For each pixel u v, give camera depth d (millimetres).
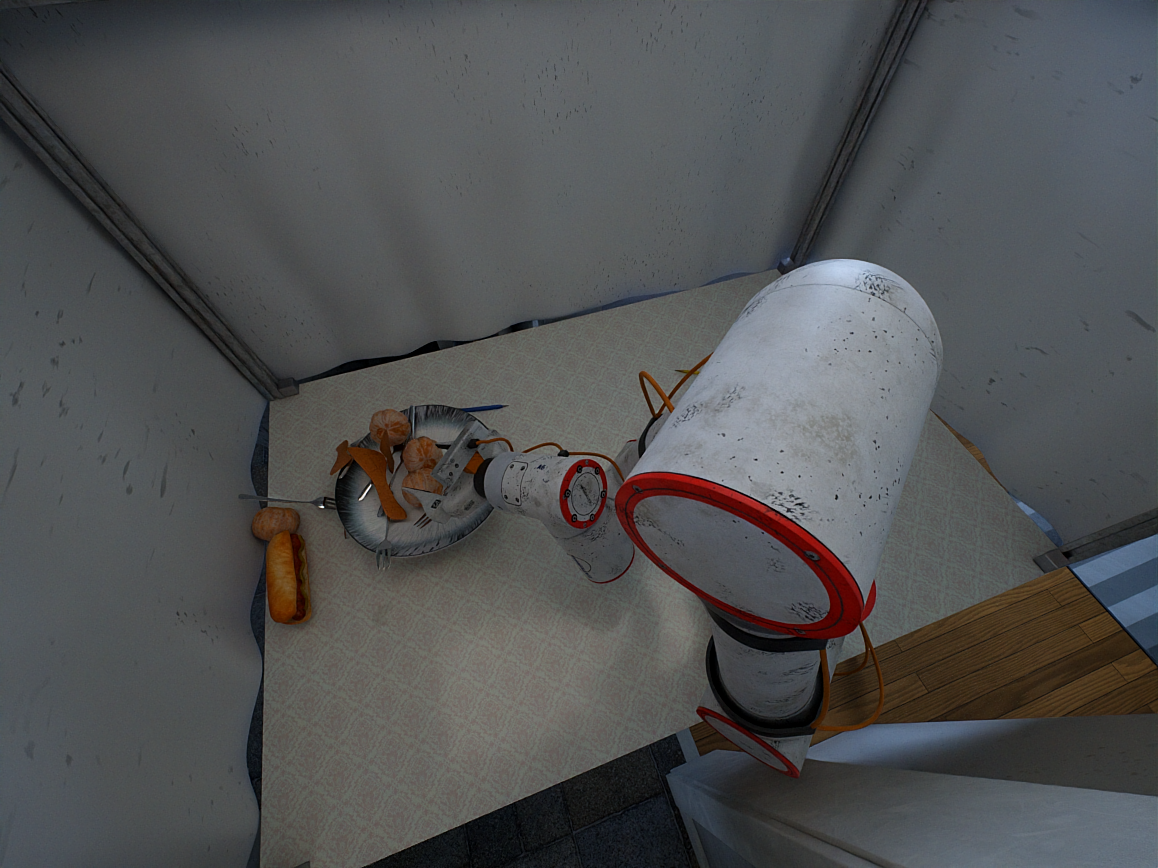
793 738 468
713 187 956
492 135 751
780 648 304
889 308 226
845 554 170
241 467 857
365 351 1020
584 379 1010
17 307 497
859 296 229
